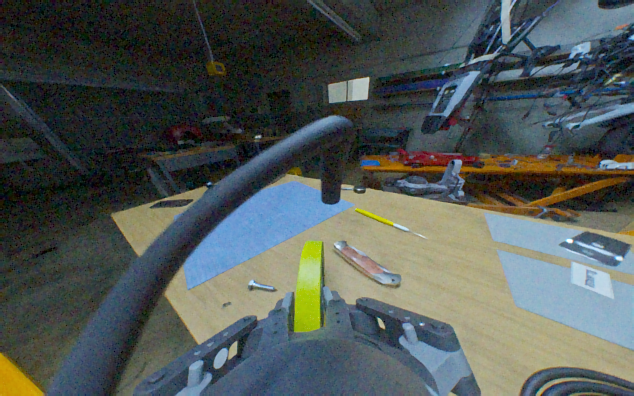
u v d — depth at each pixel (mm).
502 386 144
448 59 2383
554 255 269
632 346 164
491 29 1124
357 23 2207
